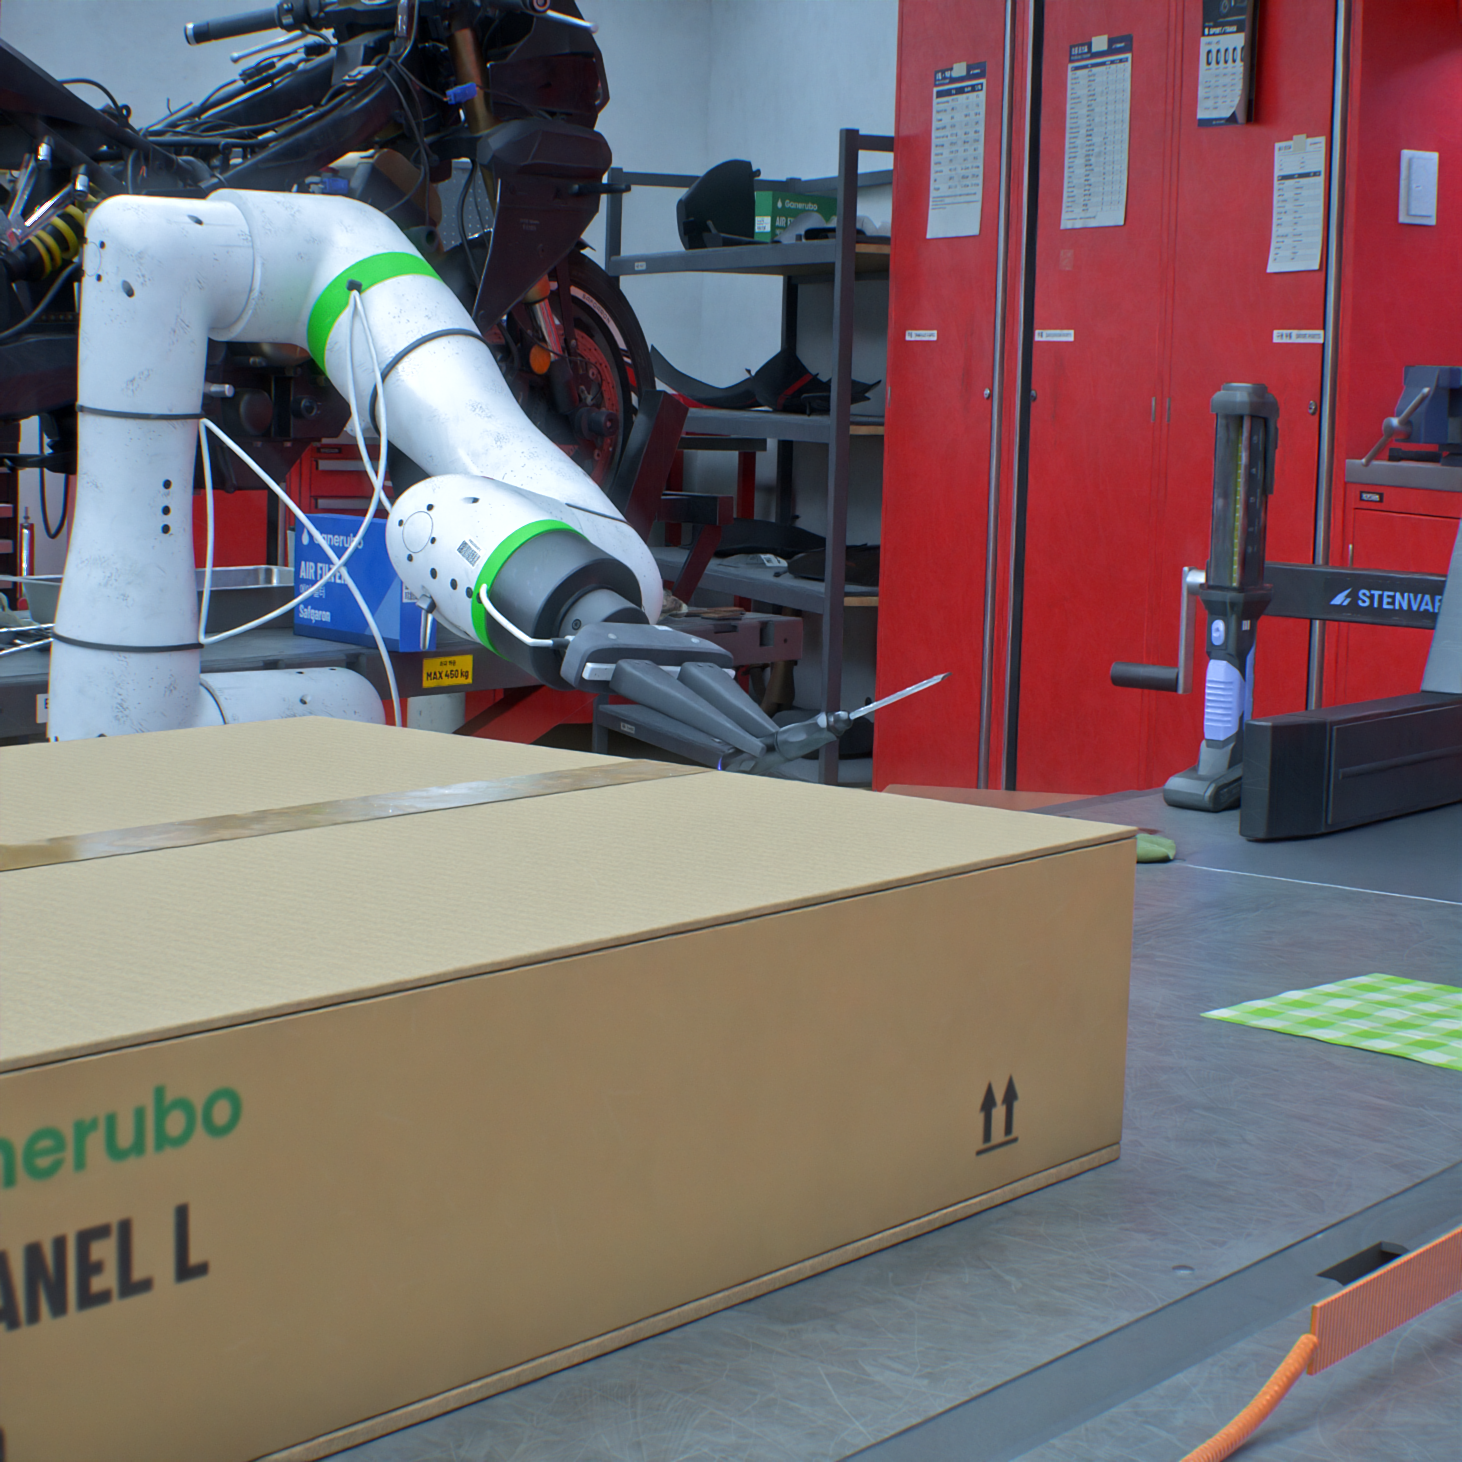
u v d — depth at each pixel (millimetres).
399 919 1016
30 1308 807
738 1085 1065
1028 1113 1231
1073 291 5621
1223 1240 1177
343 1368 911
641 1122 1021
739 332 8524
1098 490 5541
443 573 2047
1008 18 5832
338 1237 905
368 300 2337
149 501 2325
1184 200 5224
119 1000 871
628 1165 1017
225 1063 860
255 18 4555
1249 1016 1602
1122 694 5465
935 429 6202
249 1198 872
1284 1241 1178
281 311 2363
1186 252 5221
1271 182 4951
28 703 3461
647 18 8635
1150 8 5322
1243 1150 1320
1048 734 5744
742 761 1897
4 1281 799
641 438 4840
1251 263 5017
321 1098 893
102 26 8039
